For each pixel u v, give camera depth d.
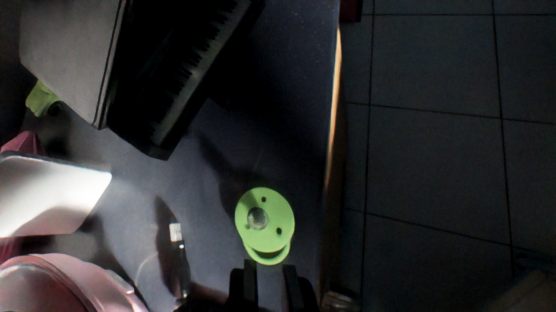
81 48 0.239
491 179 0.900
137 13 0.318
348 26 1.197
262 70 0.323
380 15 1.168
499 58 0.991
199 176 0.310
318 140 0.282
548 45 0.957
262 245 0.259
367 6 1.197
